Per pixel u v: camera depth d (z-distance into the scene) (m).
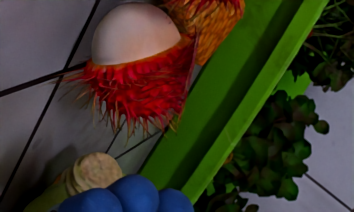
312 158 0.658
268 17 0.368
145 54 0.204
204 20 0.286
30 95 0.231
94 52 0.214
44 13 0.200
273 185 0.528
